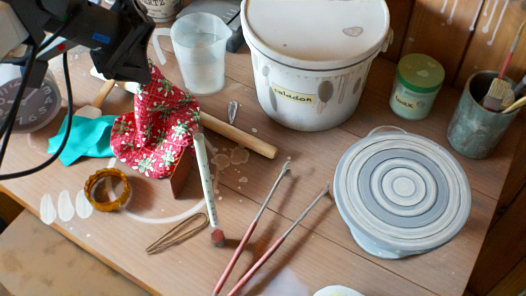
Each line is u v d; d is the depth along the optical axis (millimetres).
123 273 747
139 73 717
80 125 842
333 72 723
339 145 852
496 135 777
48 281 771
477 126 771
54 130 872
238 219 772
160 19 1024
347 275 719
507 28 780
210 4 989
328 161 833
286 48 719
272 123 879
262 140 858
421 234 635
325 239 752
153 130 838
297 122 849
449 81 929
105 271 784
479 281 1374
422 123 879
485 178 812
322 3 778
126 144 822
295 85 768
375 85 931
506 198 1072
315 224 767
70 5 576
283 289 707
